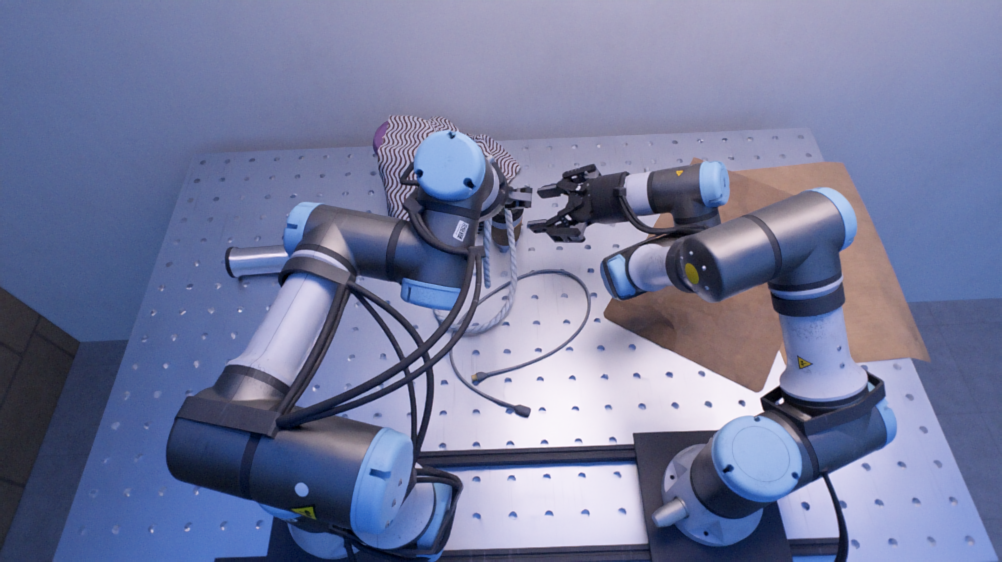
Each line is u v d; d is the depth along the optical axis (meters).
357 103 1.188
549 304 0.999
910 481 0.828
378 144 1.060
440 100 1.190
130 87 1.135
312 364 0.463
